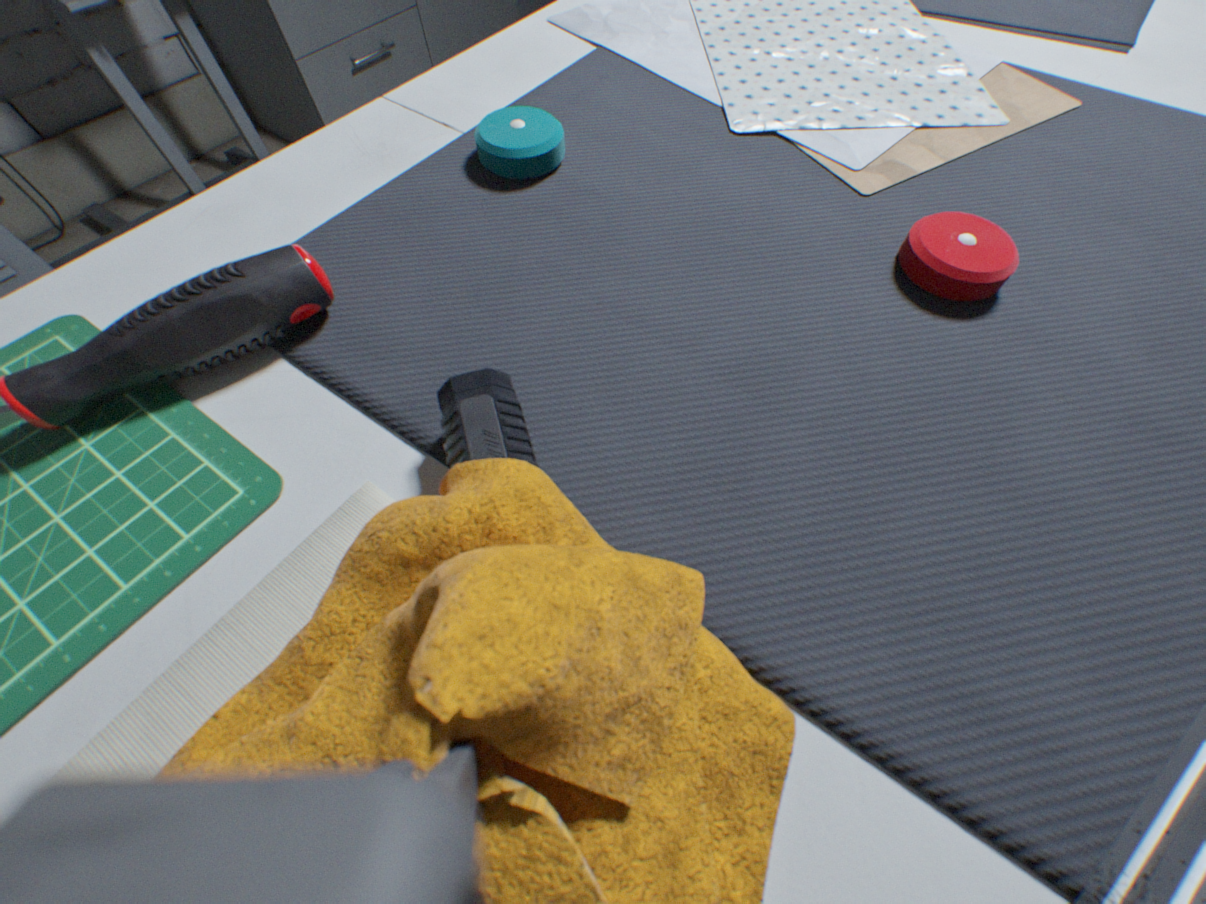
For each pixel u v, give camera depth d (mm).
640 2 493
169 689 188
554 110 394
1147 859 158
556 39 458
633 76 424
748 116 390
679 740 164
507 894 126
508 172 342
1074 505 233
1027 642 202
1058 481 239
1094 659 200
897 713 188
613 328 283
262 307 248
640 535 221
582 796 151
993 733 185
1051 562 219
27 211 1599
